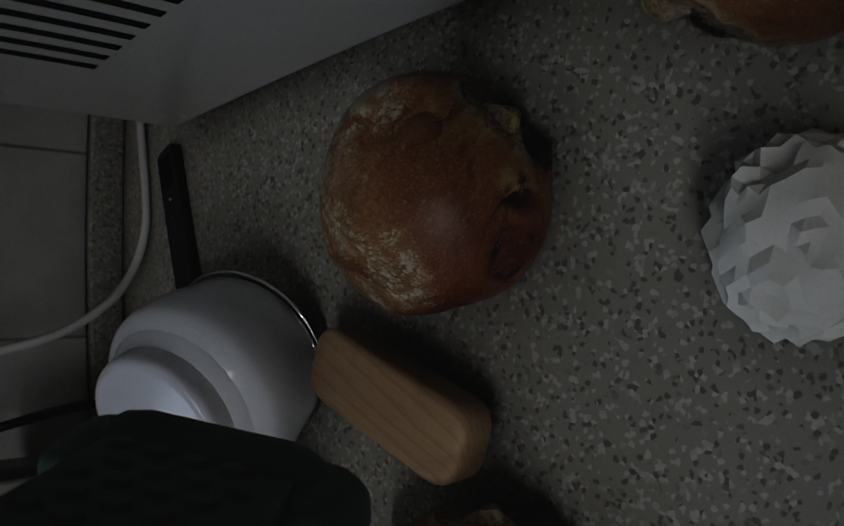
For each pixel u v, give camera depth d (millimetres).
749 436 212
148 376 287
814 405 198
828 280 162
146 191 510
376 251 251
